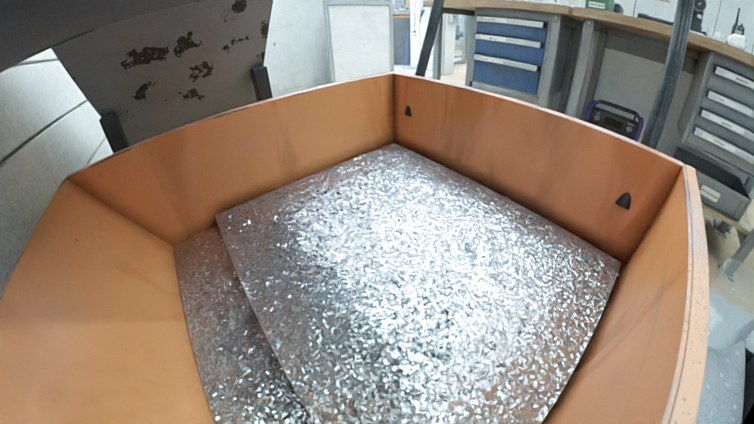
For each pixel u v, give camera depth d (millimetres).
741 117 477
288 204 484
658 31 618
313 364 272
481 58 1381
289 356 286
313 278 350
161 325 302
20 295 141
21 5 101
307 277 353
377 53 2743
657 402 74
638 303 191
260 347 324
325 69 2578
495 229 395
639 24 667
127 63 413
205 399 261
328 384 254
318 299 326
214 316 361
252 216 478
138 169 394
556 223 442
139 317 278
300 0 2093
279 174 584
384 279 336
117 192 382
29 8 108
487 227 399
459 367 243
